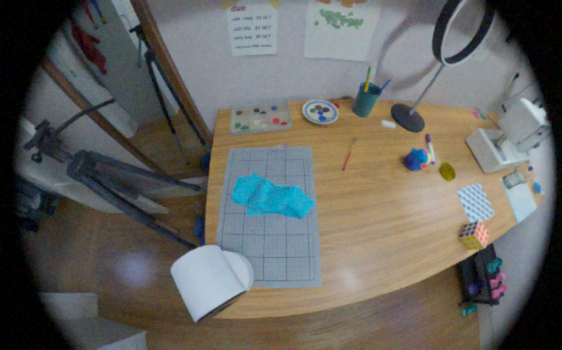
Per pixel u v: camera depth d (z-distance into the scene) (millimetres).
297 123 513
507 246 583
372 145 472
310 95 574
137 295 857
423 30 332
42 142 156
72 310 546
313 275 322
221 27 328
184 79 439
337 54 429
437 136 496
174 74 392
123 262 957
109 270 915
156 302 851
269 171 435
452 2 162
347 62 457
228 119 531
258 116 532
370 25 343
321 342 766
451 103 607
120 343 516
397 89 554
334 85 539
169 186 1066
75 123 426
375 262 329
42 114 310
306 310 292
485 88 489
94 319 649
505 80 414
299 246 350
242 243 355
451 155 457
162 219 1126
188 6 262
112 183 361
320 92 564
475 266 784
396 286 300
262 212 384
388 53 420
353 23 342
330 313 847
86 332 455
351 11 313
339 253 343
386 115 535
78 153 251
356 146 471
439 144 479
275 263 335
